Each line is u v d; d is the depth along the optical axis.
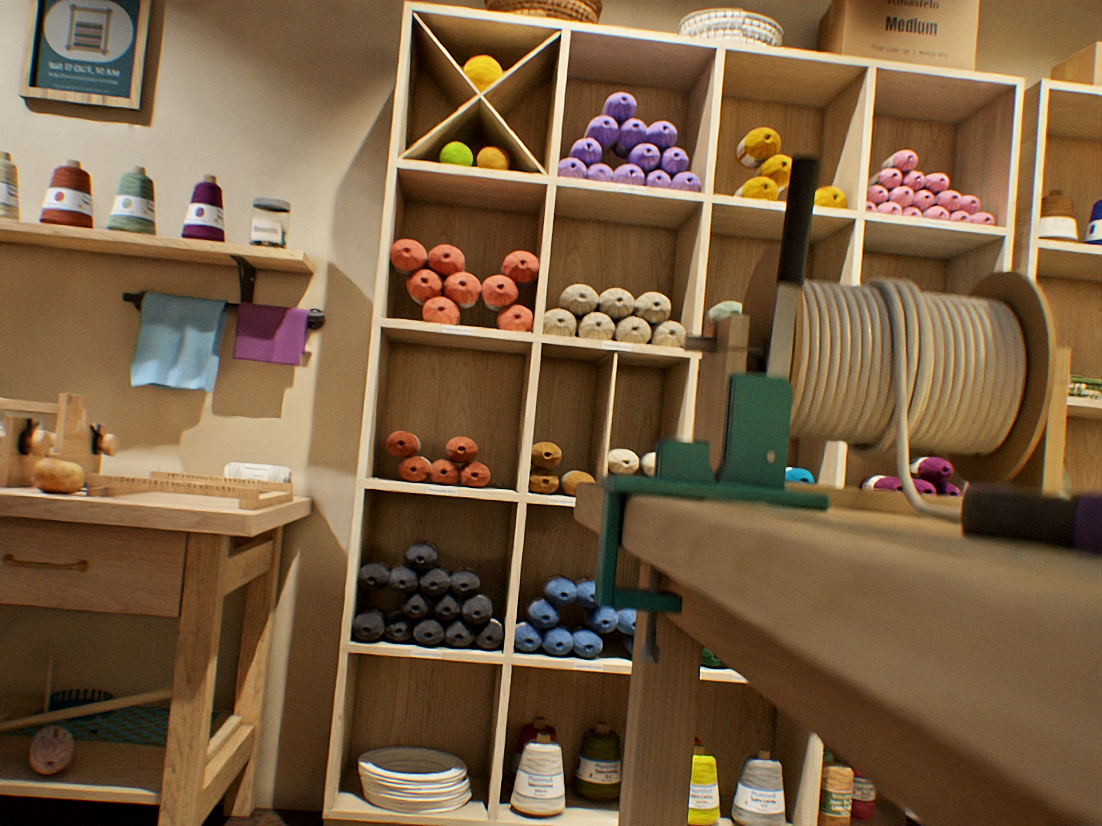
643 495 0.686
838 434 0.919
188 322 2.414
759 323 0.953
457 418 2.525
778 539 0.359
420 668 2.494
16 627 2.434
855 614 0.283
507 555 2.503
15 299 2.464
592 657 2.297
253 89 2.528
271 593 2.413
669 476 0.710
